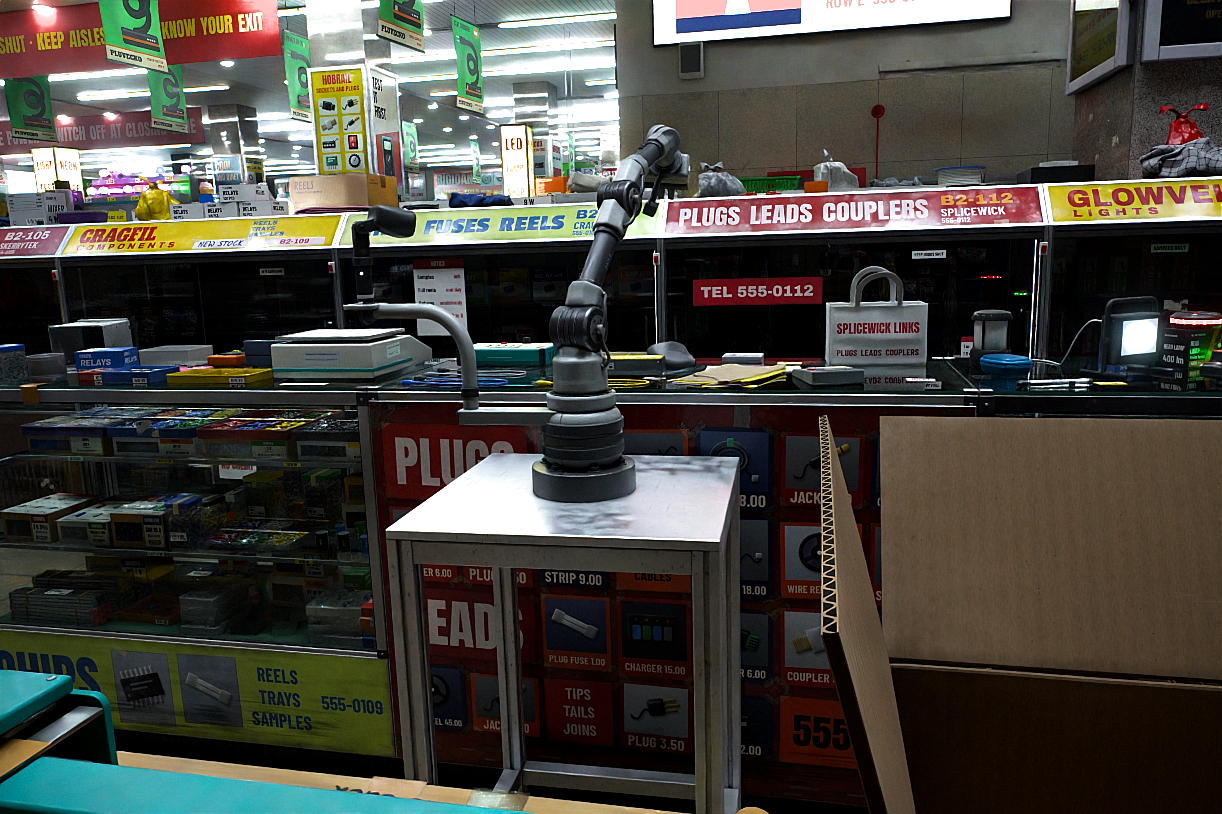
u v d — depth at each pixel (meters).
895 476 0.440
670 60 7.008
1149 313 1.799
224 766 0.694
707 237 3.205
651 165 1.763
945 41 6.564
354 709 2.101
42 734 0.564
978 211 3.038
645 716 1.935
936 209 3.076
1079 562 0.411
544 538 1.307
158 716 2.232
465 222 3.465
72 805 0.494
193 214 3.860
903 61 6.649
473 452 1.912
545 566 1.317
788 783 1.892
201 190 4.042
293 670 2.119
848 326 2.024
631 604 1.896
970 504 0.429
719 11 6.808
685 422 1.800
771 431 1.764
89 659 2.247
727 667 1.790
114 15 8.991
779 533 1.799
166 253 3.693
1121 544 0.410
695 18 6.855
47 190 4.447
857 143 6.820
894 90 6.697
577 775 1.895
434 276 3.480
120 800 0.497
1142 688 0.391
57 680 0.588
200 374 2.123
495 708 2.012
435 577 1.986
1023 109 6.533
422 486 1.953
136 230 3.804
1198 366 1.868
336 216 3.617
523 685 1.987
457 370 2.145
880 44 6.662
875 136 6.783
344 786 0.663
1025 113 6.535
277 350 2.095
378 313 1.545
